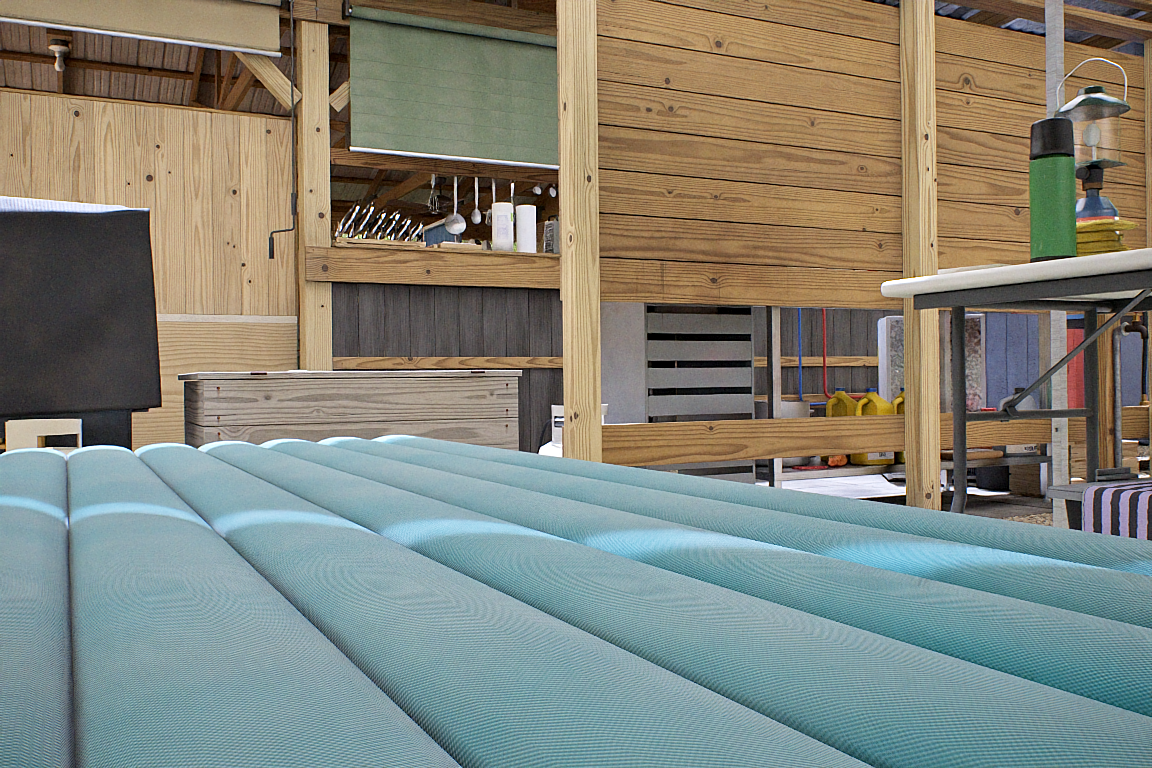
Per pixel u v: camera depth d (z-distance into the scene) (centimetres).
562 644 30.0
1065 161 180.8
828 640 29.9
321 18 529.9
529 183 1116.2
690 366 402.3
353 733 22.8
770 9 359.1
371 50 539.9
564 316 320.7
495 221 577.2
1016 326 834.1
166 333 516.5
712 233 347.6
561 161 321.4
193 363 522.1
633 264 333.7
